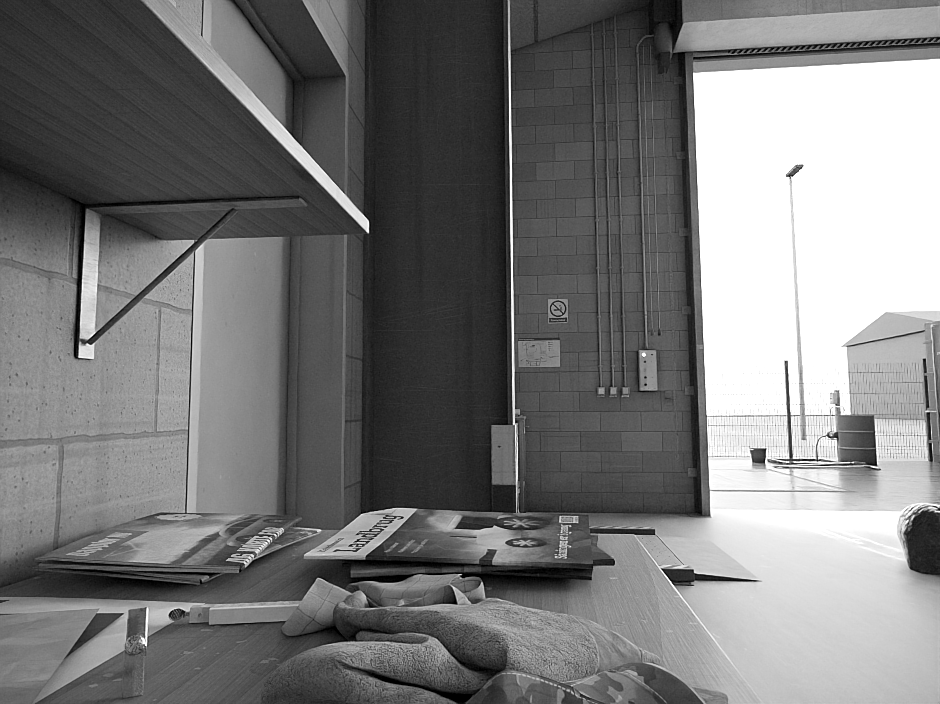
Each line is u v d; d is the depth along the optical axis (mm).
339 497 1944
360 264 2206
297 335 1991
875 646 2858
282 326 1950
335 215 910
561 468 6611
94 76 528
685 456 6496
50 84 540
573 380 6678
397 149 2366
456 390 2264
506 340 2261
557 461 6621
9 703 395
